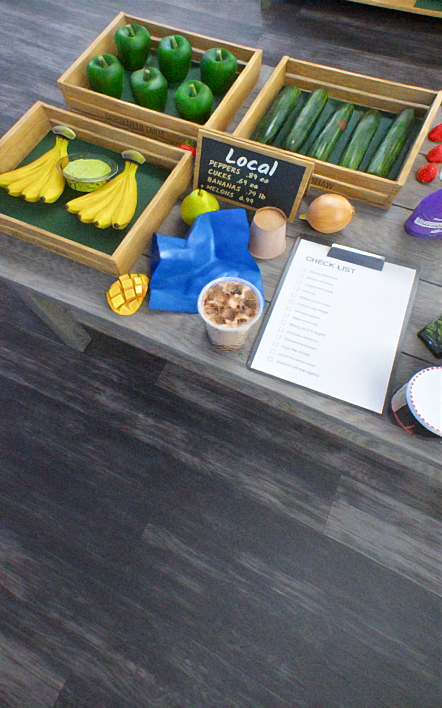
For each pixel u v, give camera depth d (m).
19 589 1.255
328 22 2.380
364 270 0.848
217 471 1.369
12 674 1.179
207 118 1.007
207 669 1.168
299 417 1.265
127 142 0.959
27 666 1.184
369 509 1.315
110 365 1.535
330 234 0.894
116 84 1.026
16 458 1.406
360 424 0.720
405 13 2.384
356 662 1.169
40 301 1.168
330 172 0.891
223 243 0.851
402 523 1.299
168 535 1.297
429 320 0.801
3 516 1.335
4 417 1.465
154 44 1.150
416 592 1.229
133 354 1.551
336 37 2.323
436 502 1.321
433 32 2.306
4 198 0.947
